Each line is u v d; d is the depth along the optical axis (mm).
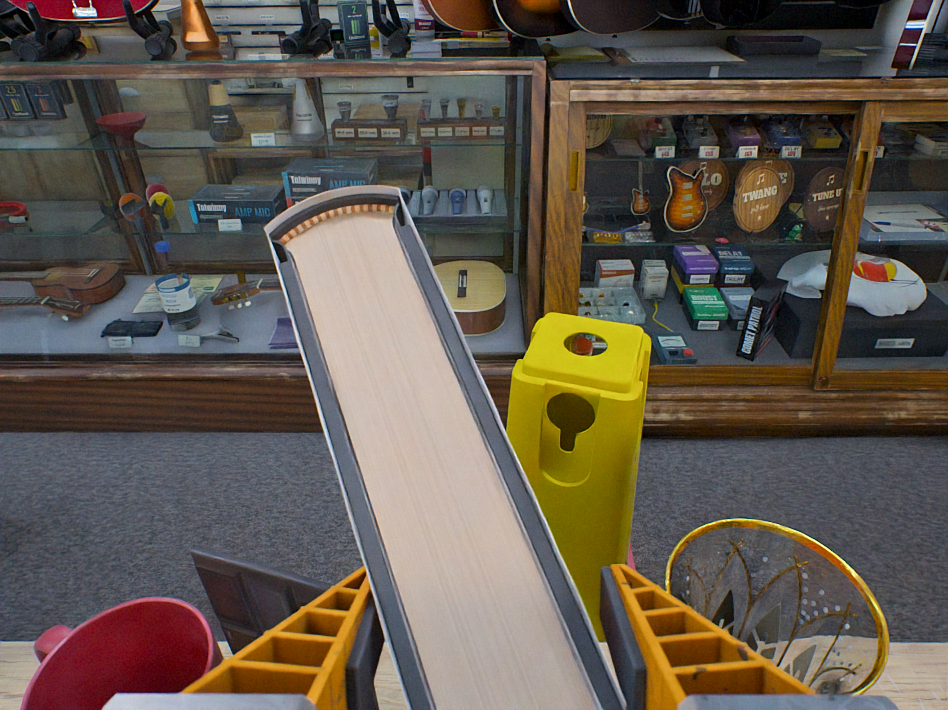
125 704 79
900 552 1476
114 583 1426
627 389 509
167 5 2866
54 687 305
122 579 1435
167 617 333
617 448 529
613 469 541
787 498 1616
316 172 1739
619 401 506
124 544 1515
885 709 76
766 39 1734
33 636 1324
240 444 1802
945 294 2055
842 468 1701
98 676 331
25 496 1644
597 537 586
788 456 1741
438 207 1861
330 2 2889
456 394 141
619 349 542
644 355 564
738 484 1658
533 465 567
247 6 2916
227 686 93
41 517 1586
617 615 114
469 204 1814
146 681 356
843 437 1801
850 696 78
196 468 1724
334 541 1520
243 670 94
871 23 1731
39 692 294
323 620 111
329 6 2914
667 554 1480
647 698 100
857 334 1731
